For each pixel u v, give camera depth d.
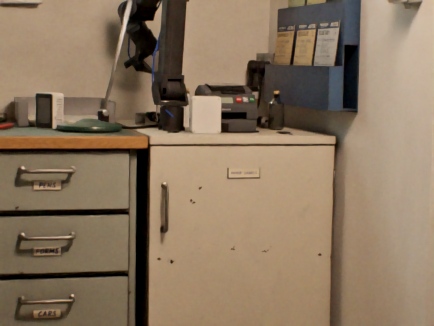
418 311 2.253
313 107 2.662
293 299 2.677
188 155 2.583
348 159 2.647
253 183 2.626
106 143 2.520
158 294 2.598
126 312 2.588
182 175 2.584
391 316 2.392
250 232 2.636
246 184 2.622
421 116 2.233
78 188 2.534
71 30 3.171
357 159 2.588
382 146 2.437
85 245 2.550
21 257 2.519
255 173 2.624
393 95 2.374
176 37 2.719
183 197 2.590
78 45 3.179
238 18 3.280
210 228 2.612
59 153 2.516
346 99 2.641
